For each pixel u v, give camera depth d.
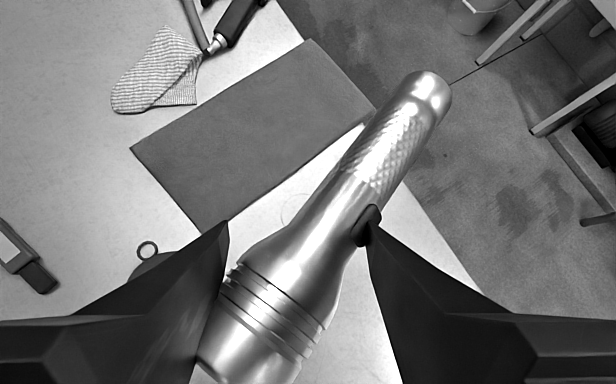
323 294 0.113
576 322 0.053
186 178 0.395
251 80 0.446
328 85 0.461
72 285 0.352
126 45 0.435
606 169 1.608
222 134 0.418
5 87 0.395
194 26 0.443
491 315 0.067
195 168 0.401
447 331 0.072
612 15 1.158
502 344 0.056
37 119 0.391
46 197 0.370
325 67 0.468
